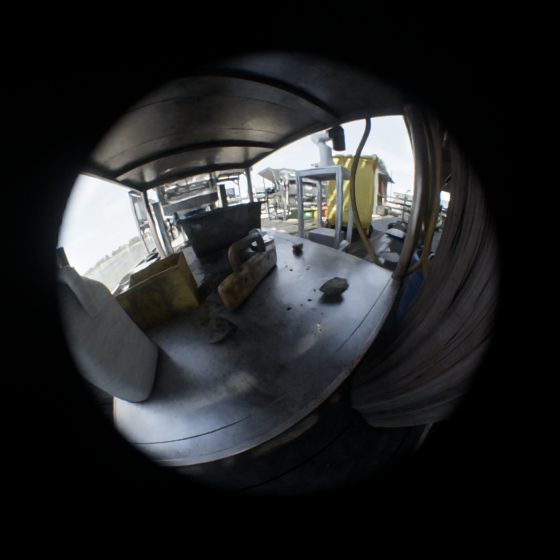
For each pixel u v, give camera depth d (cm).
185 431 6.8
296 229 225.7
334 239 90.6
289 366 17.4
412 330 14.4
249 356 19.3
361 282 32.9
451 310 6.8
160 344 19.5
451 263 7.4
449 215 7.6
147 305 20.9
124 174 19.3
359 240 160.3
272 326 24.5
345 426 20.6
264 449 17.1
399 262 29.7
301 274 39.3
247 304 30.4
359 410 23.3
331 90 10.1
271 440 20.1
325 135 60.2
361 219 166.8
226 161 65.6
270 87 10.2
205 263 54.2
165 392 11.3
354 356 16.8
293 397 13.1
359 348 17.8
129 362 8.8
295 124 31.2
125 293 16.4
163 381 12.9
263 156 64.9
